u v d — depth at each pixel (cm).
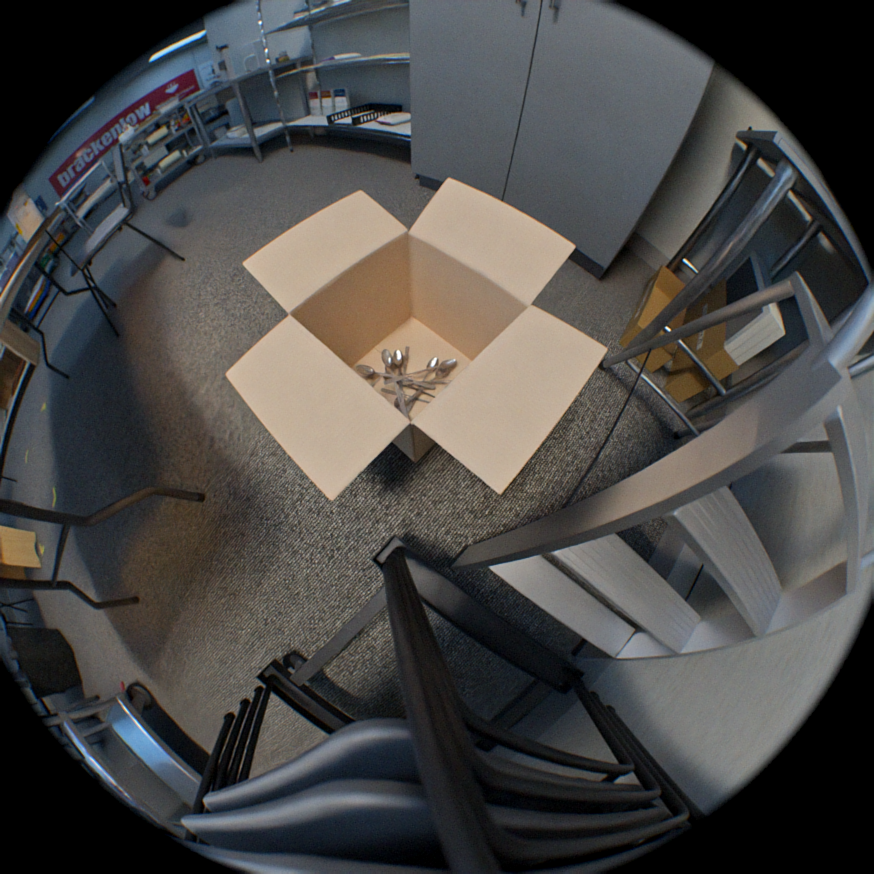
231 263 93.0
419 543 67.4
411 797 6.5
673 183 56.4
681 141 25.0
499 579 65.1
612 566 34.2
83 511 64.2
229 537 66.4
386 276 60.5
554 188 67.9
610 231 67.6
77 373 81.9
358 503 69.7
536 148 58.0
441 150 78.0
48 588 19.7
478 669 58.5
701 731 13.2
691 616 30.8
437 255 54.1
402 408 71.8
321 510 69.1
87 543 60.9
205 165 141.7
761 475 39.6
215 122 252.1
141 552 62.9
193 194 121.1
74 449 71.0
